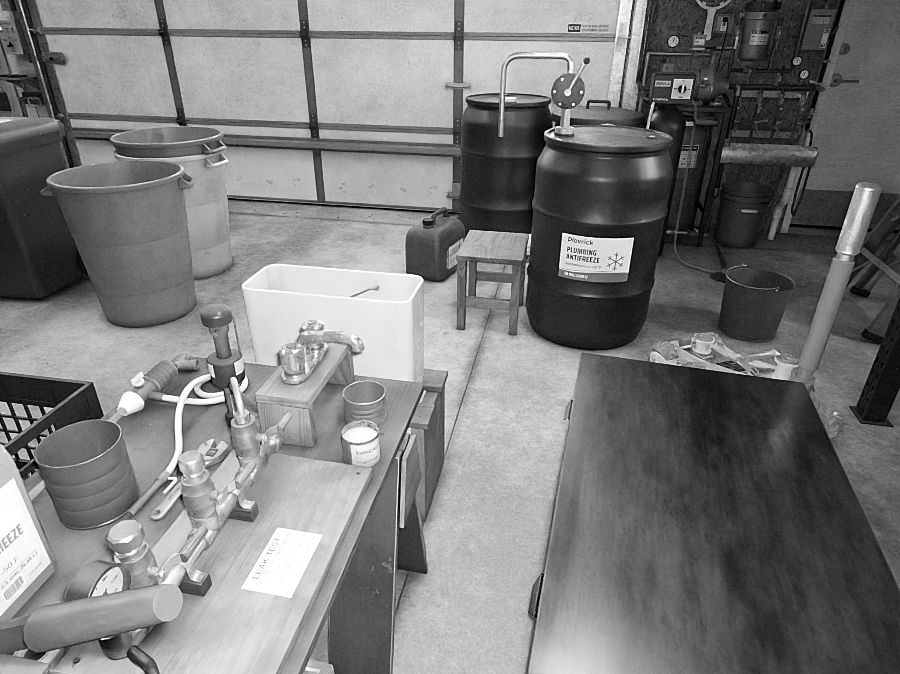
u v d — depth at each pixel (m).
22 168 2.870
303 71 4.270
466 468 1.970
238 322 2.906
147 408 1.249
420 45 4.036
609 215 2.360
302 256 3.718
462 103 4.152
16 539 0.796
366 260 3.663
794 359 2.054
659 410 1.589
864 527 1.226
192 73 4.438
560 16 3.794
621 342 2.678
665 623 1.028
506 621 1.471
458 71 4.060
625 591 1.085
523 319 2.953
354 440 1.077
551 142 2.416
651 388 1.684
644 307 2.662
